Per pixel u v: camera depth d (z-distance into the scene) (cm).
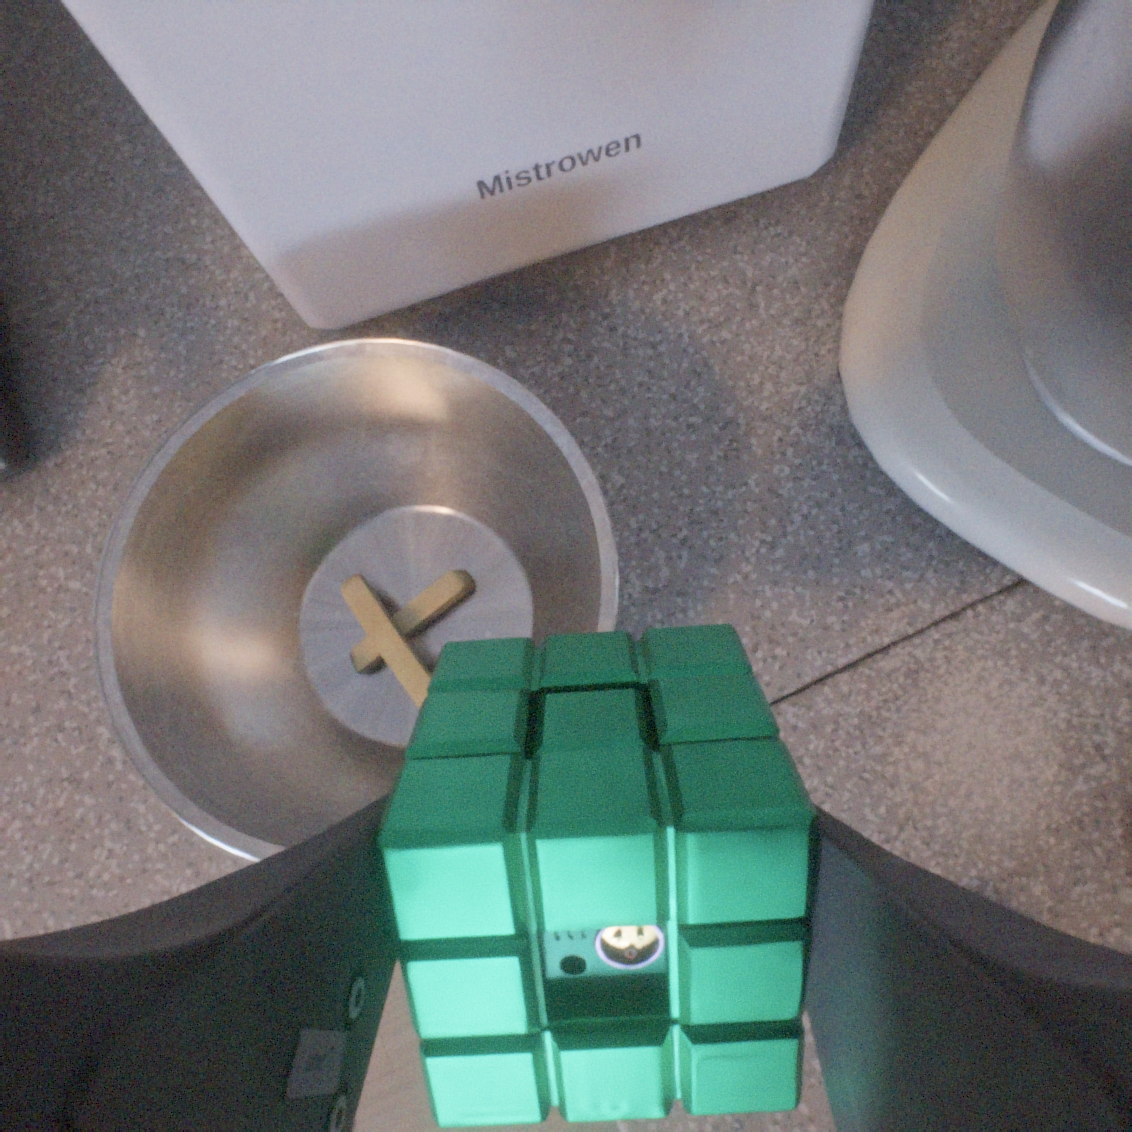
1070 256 19.6
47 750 33.7
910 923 8.4
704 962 11.9
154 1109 6.2
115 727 25.1
